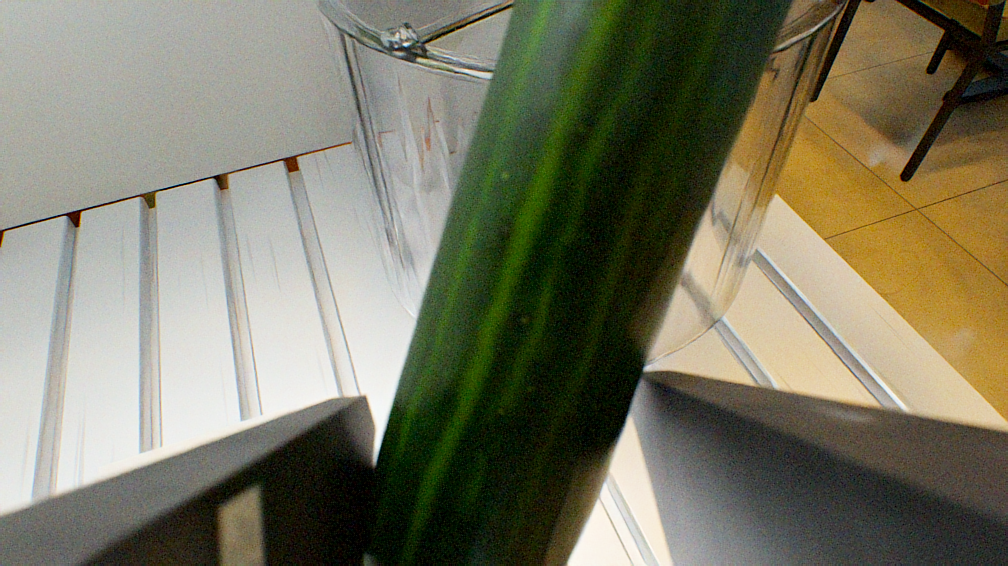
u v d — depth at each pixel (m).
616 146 0.078
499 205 0.083
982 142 1.852
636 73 0.075
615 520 0.295
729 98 0.083
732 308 0.358
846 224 1.654
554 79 0.078
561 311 0.083
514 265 0.083
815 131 1.918
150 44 0.381
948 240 1.601
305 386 0.336
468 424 0.089
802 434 0.053
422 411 0.093
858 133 1.903
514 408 0.087
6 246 0.418
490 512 0.091
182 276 0.393
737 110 0.086
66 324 0.387
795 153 1.853
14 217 0.426
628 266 0.085
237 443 0.072
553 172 0.079
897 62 2.151
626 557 0.272
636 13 0.074
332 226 0.417
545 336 0.084
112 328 0.368
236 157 0.453
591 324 0.086
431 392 0.092
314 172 0.455
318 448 0.082
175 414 0.328
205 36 0.389
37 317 0.376
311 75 0.430
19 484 0.306
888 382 0.323
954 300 1.476
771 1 0.081
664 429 0.095
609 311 0.087
